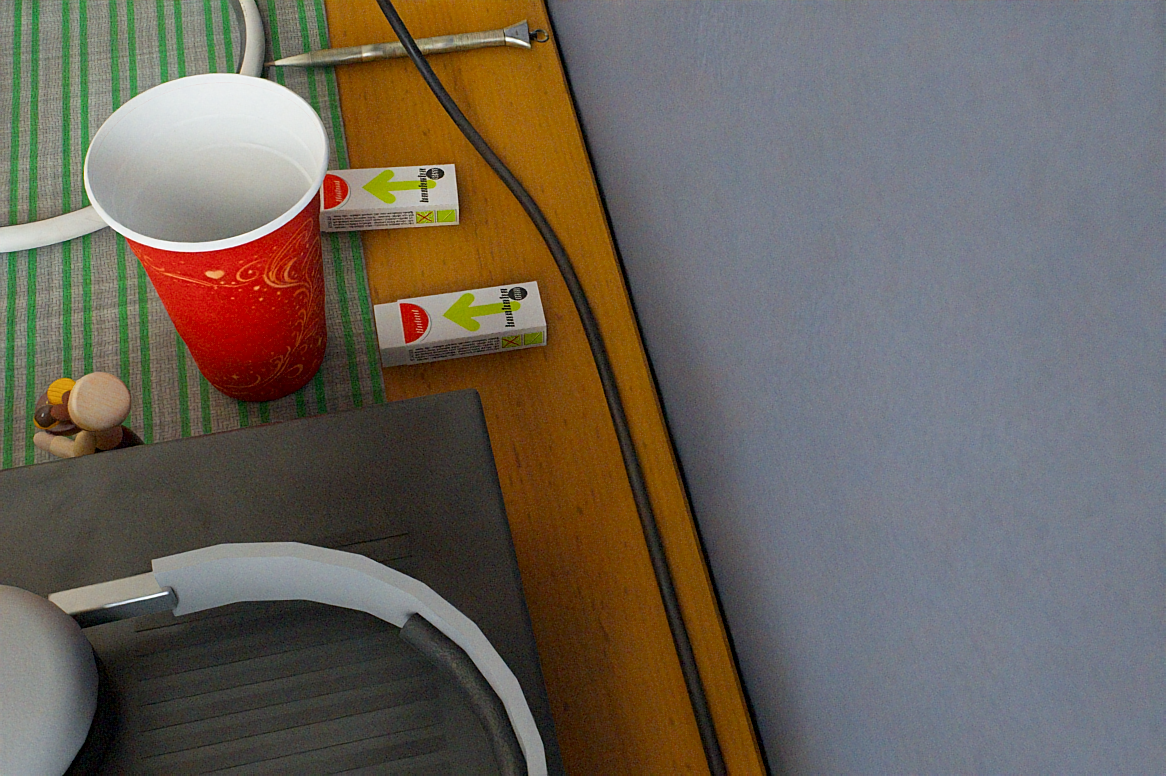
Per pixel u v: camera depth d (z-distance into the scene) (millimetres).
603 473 524
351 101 631
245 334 492
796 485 382
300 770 371
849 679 362
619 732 468
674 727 469
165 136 487
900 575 311
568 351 556
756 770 462
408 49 601
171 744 374
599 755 463
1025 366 233
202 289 467
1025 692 254
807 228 337
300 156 490
